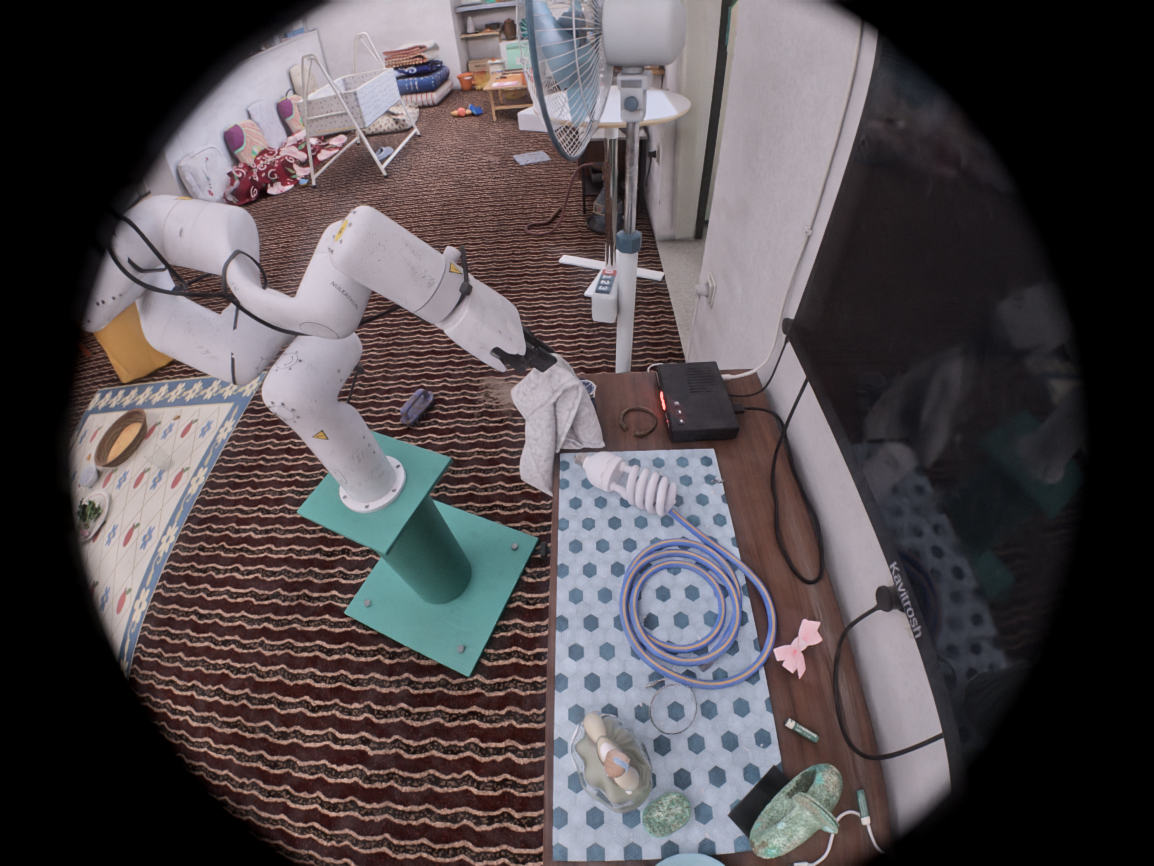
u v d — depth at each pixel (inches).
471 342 20.70
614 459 27.79
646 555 25.95
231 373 22.02
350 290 18.56
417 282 18.07
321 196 118.77
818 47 22.75
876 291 15.03
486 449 58.01
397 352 71.38
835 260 17.61
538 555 48.45
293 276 89.93
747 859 16.86
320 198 117.82
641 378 35.86
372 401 64.56
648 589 24.99
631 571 24.82
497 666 41.46
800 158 27.55
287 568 48.34
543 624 43.82
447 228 98.65
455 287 19.18
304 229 105.00
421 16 172.72
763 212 34.74
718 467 30.12
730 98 39.49
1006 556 9.75
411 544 34.94
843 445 17.90
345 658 42.10
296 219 109.74
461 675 41.01
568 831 18.00
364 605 45.05
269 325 19.38
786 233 30.92
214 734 36.90
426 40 181.57
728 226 43.88
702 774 19.21
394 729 38.03
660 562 25.57
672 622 23.79
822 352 19.29
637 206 101.33
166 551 49.78
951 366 11.69
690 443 31.51
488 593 45.52
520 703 39.34
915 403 13.37
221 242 17.13
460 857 31.63
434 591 42.22
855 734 19.74
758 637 23.13
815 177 25.94
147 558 49.12
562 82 24.57
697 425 30.68
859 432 16.68
